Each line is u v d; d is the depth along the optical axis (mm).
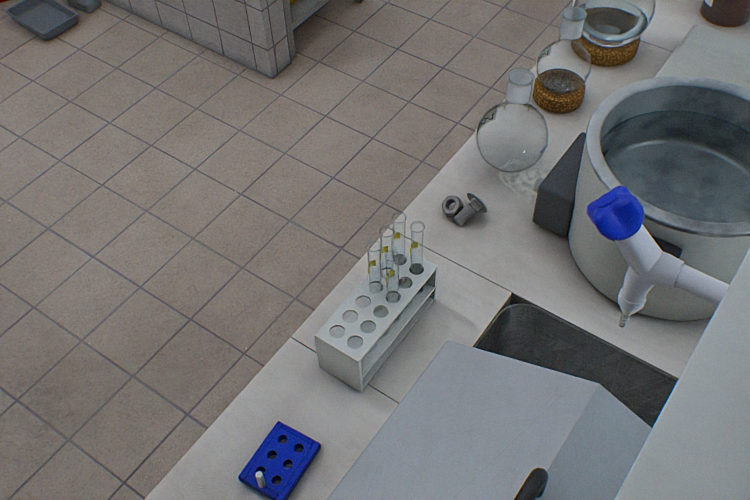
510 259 1104
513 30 2890
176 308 2165
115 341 2104
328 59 2812
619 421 630
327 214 2363
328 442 941
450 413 668
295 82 2741
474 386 681
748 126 1036
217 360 2061
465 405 669
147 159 2523
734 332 378
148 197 2422
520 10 2964
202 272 2239
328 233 2317
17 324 2145
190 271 2243
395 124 2597
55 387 2023
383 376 994
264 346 2083
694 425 349
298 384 990
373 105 2657
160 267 2254
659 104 1059
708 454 341
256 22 2601
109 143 2572
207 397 1995
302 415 964
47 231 2346
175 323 2135
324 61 2806
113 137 2589
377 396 977
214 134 2587
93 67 2813
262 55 2700
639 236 699
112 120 2641
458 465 625
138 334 2116
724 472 336
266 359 2059
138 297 2191
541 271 1090
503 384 672
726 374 364
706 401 356
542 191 1076
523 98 1092
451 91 2692
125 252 2291
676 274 698
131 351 2084
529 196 1175
